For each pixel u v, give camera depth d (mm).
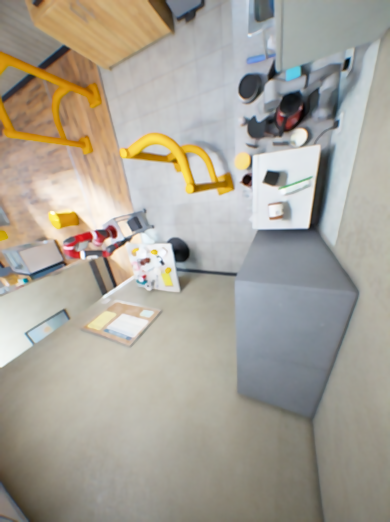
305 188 1013
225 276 2742
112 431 1062
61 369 1516
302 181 966
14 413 1215
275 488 786
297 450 892
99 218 3469
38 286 2785
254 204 1166
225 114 1925
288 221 1128
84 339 1827
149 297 2442
